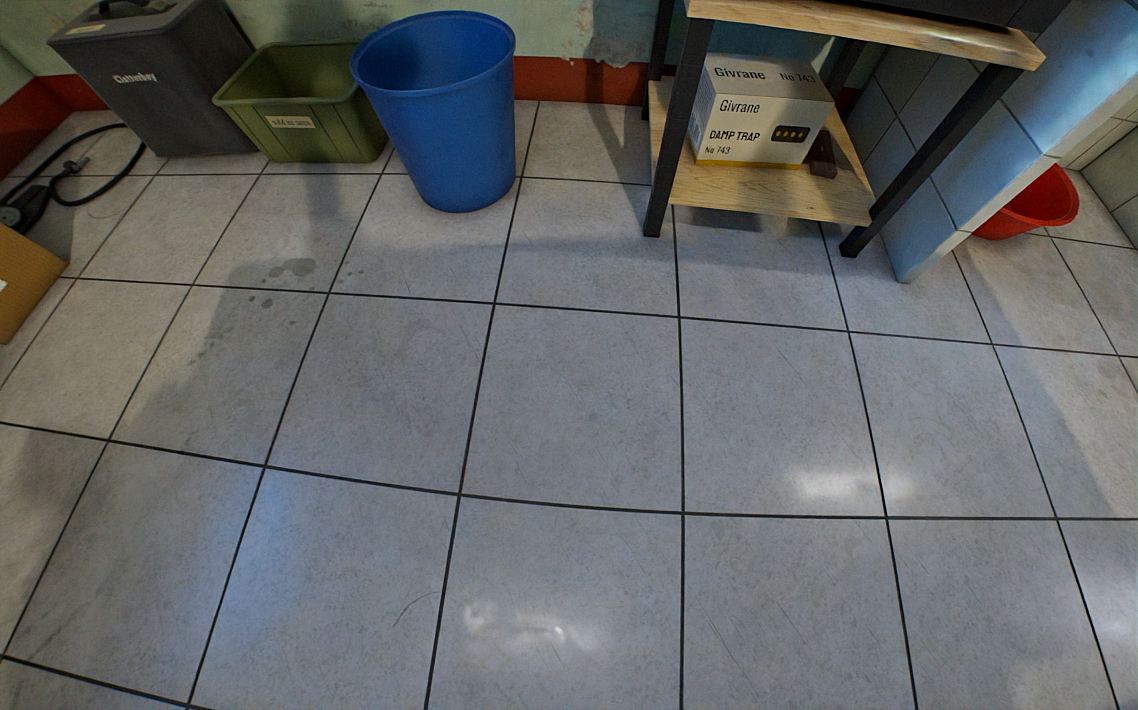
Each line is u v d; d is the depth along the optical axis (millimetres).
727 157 683
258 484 541
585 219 767
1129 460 558
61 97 943
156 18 628
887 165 747
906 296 701
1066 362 642
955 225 584
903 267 699
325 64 834
